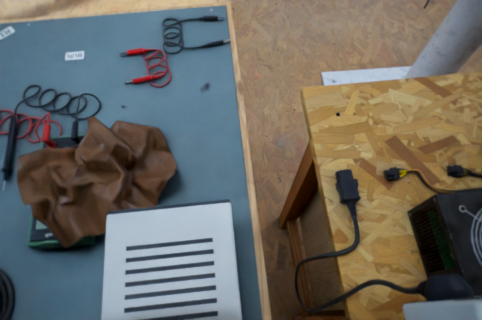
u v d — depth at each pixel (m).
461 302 0.235
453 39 1.005
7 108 0.614
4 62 0.655
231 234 0.411
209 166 0.567
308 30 1.722
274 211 1.354
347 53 1.663
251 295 0.488
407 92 0.623
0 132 0.587
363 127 0.595
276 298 1.228
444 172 0.561
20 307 0.483
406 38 1.698
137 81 0.626
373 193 0.547
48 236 0.487
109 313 0.377
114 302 0.382
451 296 0.285
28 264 0.507
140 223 0.417
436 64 1.100
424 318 0.283
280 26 1.733
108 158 0.504
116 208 0.491
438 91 0.623
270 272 1.263
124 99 0.620
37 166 0.501
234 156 0.574
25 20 0.700
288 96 1.567
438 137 0.586
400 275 0.498
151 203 0.540
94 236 0.513
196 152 0.577
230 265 0.397
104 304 0.381
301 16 1.759
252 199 0.547
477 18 0.921
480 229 0.436
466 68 1.624
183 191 0.550
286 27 1.730
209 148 0.580
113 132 0.516
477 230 0.451
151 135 0.562
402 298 0.485
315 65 1.635
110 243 0.408
